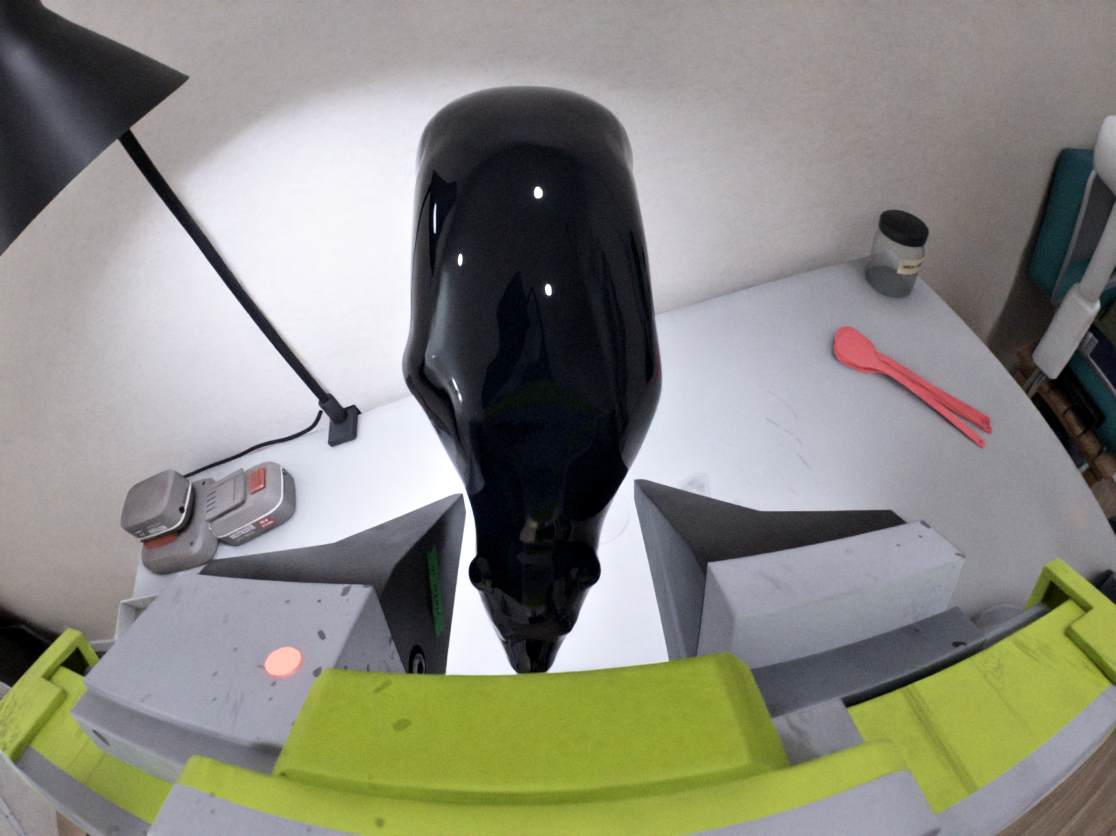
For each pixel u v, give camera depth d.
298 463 0.551
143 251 0.354
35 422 0.441
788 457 0.410
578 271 0.087
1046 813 0.361
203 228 0.365
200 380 0.497
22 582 0.761
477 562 0.102
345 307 0.484
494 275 0.086
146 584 0.485
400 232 0.435
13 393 0.391
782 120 0.409
